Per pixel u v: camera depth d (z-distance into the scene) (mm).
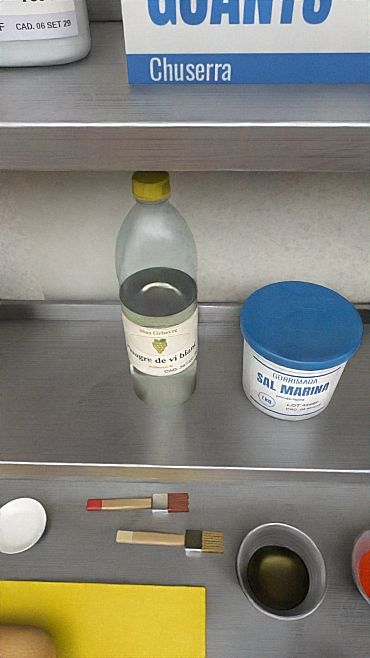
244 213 548
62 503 965
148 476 511
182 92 274
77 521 938
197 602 814
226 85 281
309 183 519
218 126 243
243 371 549
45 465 502
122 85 284
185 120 243
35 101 266
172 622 793
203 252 589
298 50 269
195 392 566
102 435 525
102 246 587
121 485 992
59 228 570
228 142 248
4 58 305
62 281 629
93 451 510
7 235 581
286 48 269
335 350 461
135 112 252
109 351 616
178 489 984
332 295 519
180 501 953
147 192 379
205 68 278
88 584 837
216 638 792
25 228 572
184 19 260
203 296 641
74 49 310
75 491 984
